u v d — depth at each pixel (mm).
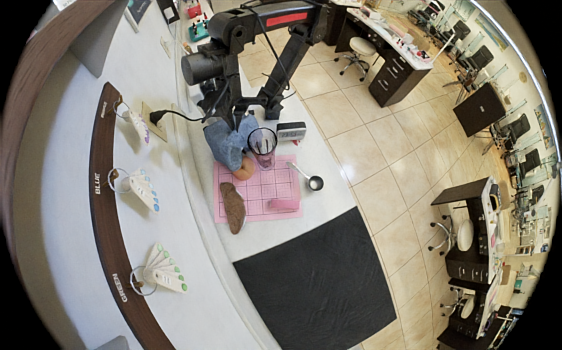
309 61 1904
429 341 824
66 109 88
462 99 2004
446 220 1357
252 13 200
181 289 181
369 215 1396
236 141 422
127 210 192
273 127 613
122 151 219
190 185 455
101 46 111
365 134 1621
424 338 872
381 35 1118
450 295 1042
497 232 574
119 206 177
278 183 554
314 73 1840
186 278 259
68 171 92
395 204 1423
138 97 308
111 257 114
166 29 625
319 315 430
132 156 248
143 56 349
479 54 1608
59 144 78
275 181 555
